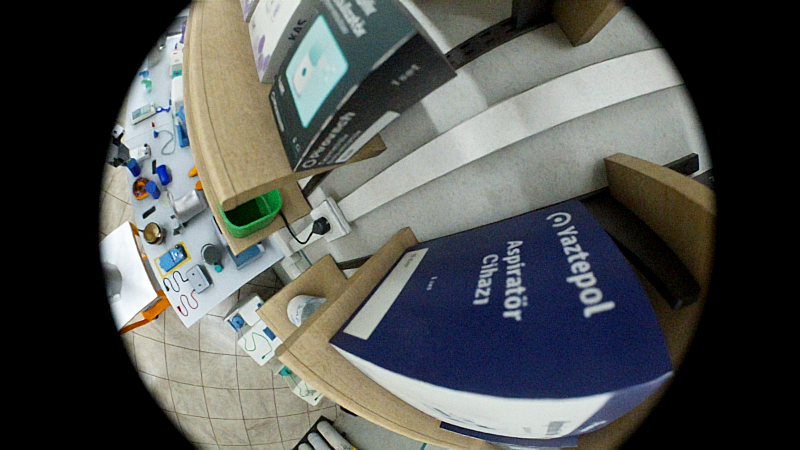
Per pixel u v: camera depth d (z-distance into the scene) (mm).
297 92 112
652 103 72
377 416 165
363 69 79
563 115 131
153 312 354
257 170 125
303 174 175
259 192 137
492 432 149
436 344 110
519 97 146
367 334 153
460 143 202
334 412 1198
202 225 477
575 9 52
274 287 1304
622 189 120
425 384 84
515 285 119
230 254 545
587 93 106
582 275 87
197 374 505
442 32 173
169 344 423
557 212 162
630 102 96
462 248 215
